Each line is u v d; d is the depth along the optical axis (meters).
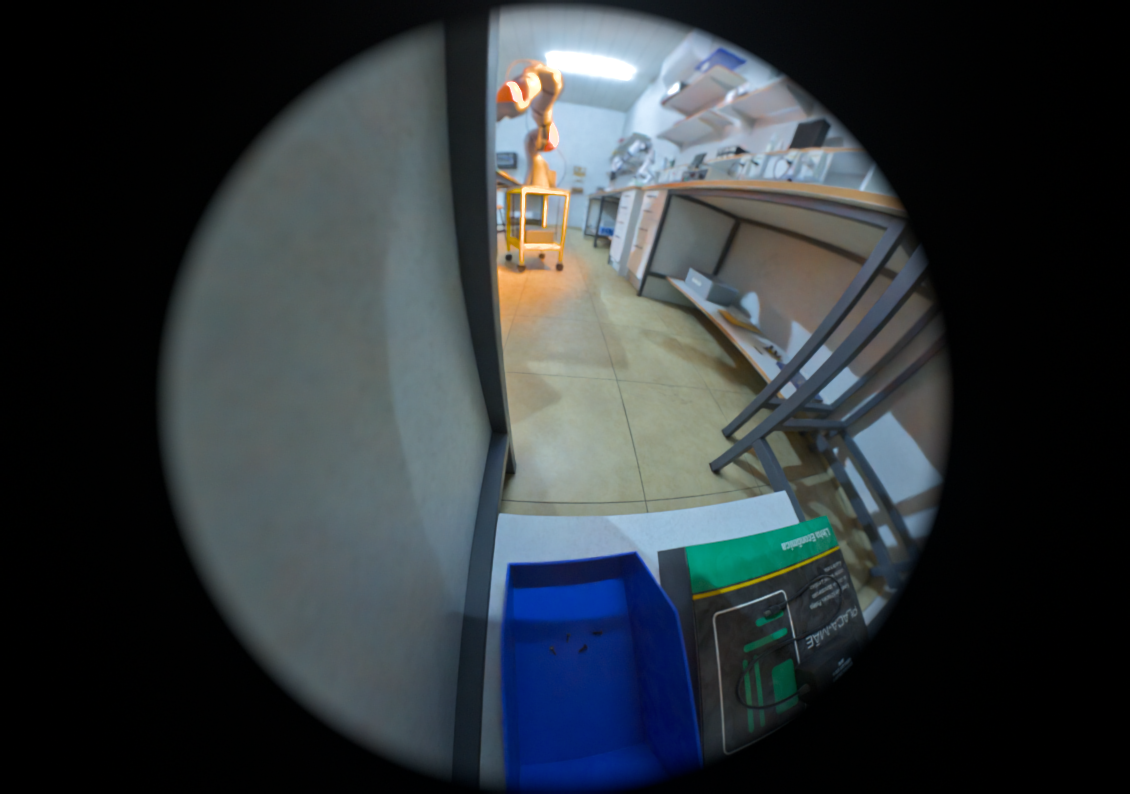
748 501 0.309
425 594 0.119
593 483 0.524
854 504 0.317
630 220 1.433
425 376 0.137
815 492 0.509
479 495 0.295
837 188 0.188
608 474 0.544
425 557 0.129
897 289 0.120
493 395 0.298
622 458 0.579
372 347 0.083
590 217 3.424
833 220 0.296
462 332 0.199
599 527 0.280
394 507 0.101
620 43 0.893
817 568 0.163
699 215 1.008
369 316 0.078
